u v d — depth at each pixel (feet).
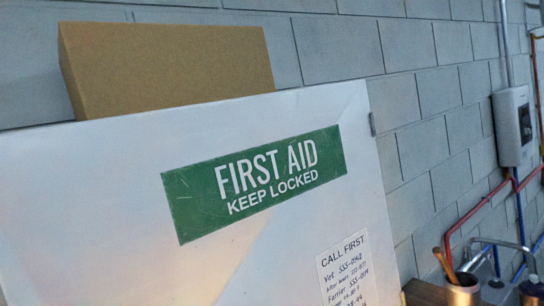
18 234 0.930
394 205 3.393
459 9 4.537
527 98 5.367
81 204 1.029
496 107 5.135
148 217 1.158
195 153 1.276
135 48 1.250
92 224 1.047
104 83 1.175
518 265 5.917
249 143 1.437
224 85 1.507
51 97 1.554
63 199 1.000
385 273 2.071
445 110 4.193
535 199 6.743
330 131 1.771
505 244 3.686
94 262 1.048
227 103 1.372
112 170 1.088
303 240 1.629
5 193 0.914
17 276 0.927
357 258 1.893
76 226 1.020
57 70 1.571
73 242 1.014
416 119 3.721
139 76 1.256
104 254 1.067
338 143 1.811
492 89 5.285
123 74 1.218
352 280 1.860
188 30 1.397
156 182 1.178
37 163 0.961
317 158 1.703
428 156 3.877
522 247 3.557
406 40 3.621
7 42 1.456
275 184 1.522
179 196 1.229
